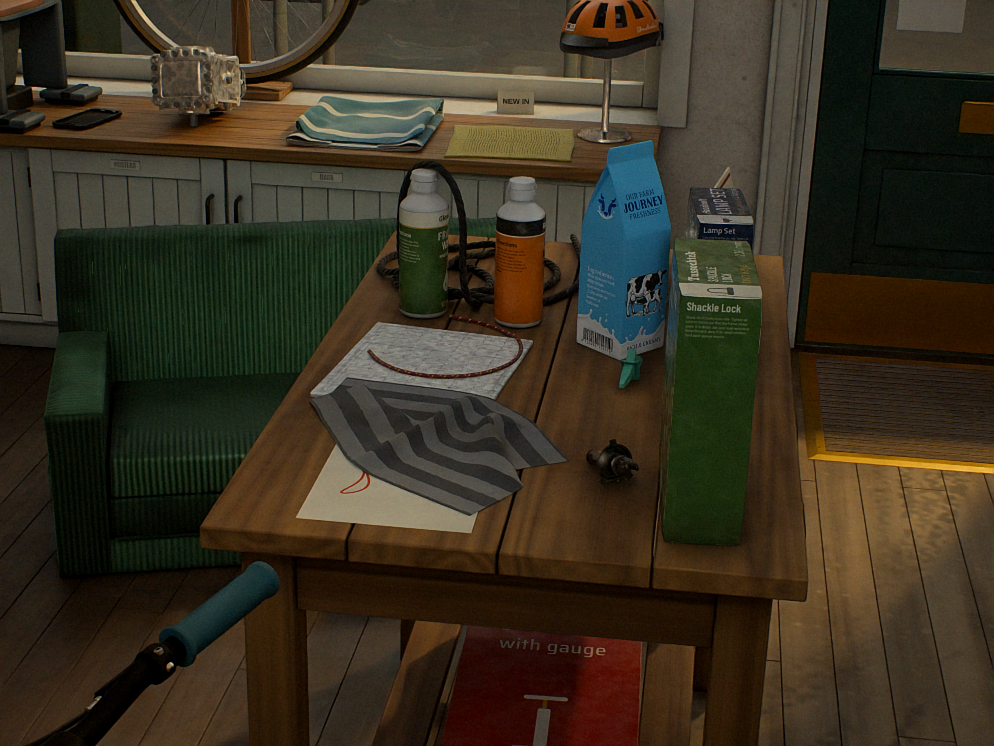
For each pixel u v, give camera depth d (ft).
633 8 12.033
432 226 6.979
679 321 4.997
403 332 6.950
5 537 10.127
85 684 8.647
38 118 12.280
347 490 5.578
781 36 12.484
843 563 10.087
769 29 12.528
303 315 10.712
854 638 9.271
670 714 7.374
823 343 13.410
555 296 7.374
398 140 12.065
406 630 8.841
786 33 12.470
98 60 13.955
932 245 13.005
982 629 9.416
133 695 4.250
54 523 9.679
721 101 12.785
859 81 12.581
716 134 12.887
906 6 12.383
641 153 6.640
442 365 6.615
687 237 6.897
